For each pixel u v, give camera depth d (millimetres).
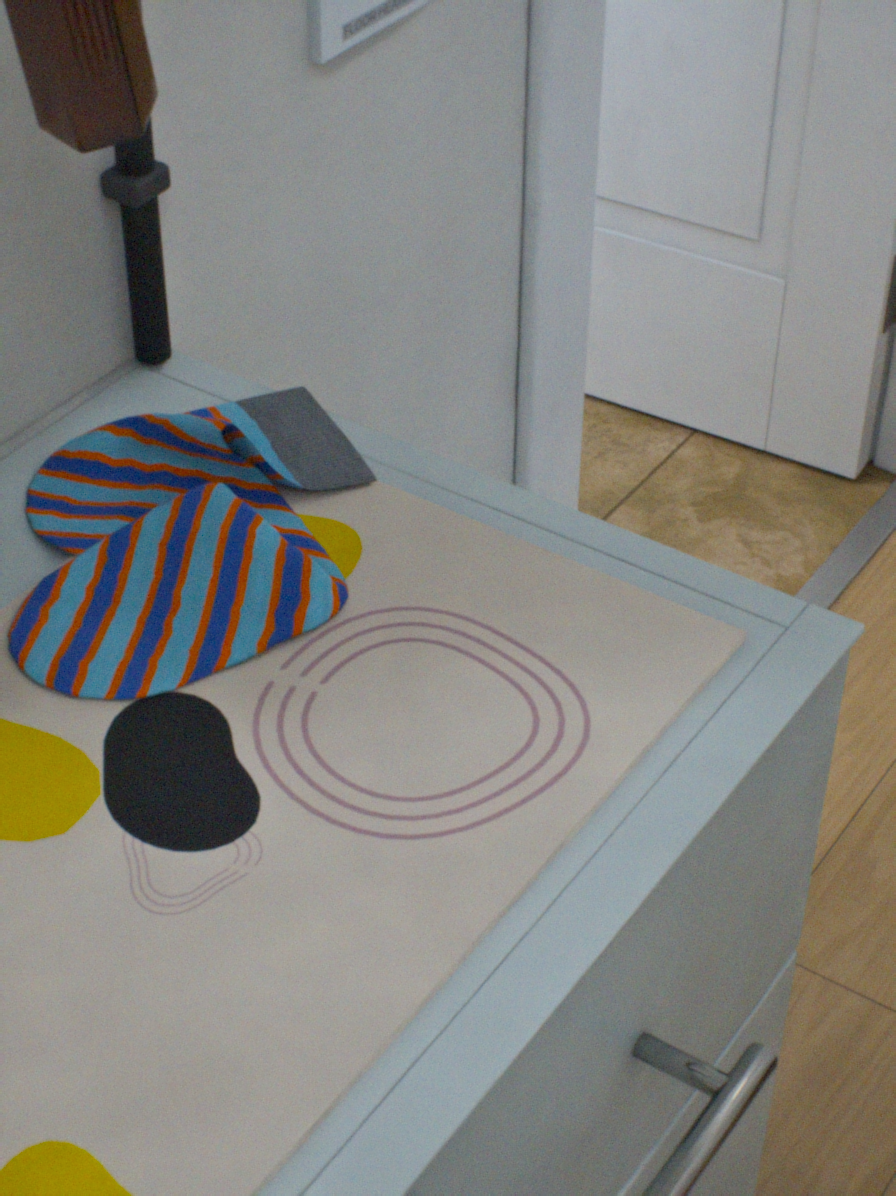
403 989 611
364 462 816
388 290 1048
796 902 830
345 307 1019
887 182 1990
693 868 690
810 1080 1599
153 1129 571
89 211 828
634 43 2049
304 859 652
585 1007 647
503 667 724
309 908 636
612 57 2071
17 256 801
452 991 616
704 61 2020
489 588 758
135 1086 582
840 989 1671
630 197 2154
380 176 1002
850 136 1983
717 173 2084
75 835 659
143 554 759
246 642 728
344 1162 568
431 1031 604
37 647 725
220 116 877
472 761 687
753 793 719
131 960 619
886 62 1921
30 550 780
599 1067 683
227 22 858
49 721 700
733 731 705
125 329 876
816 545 2130
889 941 1711
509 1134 630
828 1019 1646
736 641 736
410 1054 597
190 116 860
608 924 637
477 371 1162
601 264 2220
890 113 1948
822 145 2004
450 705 709
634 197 2151
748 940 787
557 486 1277
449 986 617
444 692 714
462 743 694
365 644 733
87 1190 555
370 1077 591
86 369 864
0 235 789
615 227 2190
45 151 793
